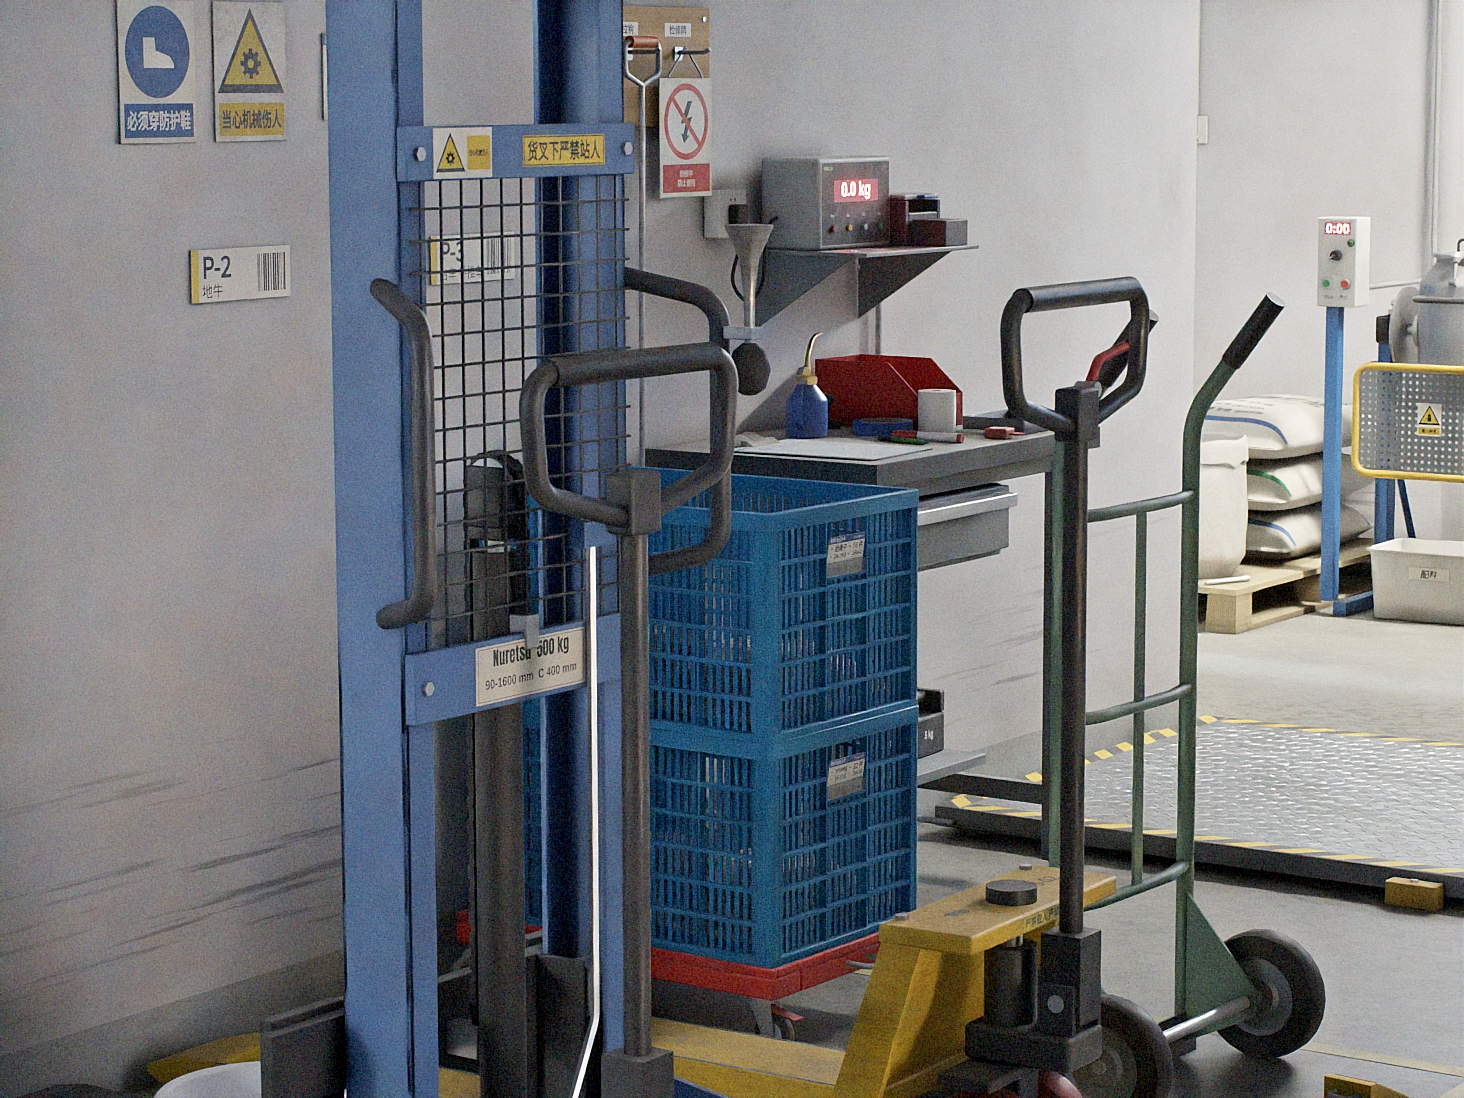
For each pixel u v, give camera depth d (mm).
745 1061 5015
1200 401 5204
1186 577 5253
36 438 4896
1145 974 5826
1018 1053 4528
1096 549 7543
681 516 5311
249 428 5262
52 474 4927
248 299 5239
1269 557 9918
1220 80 10596
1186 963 5326
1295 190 10495
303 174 5320
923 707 6634
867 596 5445
